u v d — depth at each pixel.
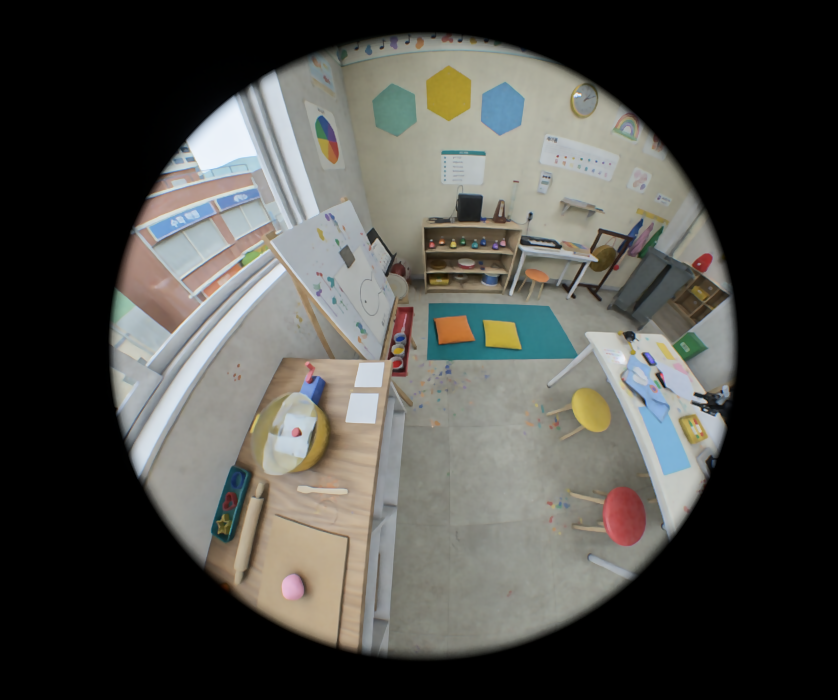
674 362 0.608
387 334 0.896
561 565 0.524
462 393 1.256
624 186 1.027
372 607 0.334
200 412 0.321
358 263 0.709
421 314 1.822
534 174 1.188
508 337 1.455
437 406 1.207
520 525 0.702
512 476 0.879
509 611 0.425
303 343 0.820
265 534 0.282
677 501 0.264
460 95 0.770
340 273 0.581
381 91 0.757
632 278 1.372
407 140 1.072
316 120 0.594
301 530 0.298
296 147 0.549
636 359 0.649
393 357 0.887
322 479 0.391
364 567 0.262
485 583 0.535
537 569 0.538
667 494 0.291
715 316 0.804
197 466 0.280
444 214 1.607
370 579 0.401
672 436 0.400
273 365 0.623
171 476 0.208
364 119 0.919
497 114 0.850
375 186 1.389
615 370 0.635
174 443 0.237
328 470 0.407
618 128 0.675
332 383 0.585
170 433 0.233
